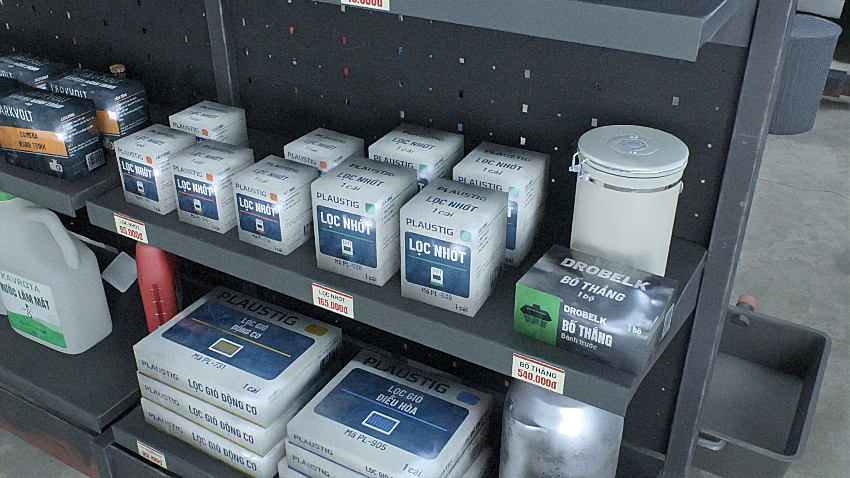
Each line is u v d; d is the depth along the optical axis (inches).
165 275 58.81
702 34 27.53
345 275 40.46
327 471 45.62
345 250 39.68
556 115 44.40
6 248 57.47
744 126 38.69
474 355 36.46
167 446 52.08
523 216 39.91
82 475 58.29
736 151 39.42
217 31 53.48
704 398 47.34
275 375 48.12
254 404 46.73
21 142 50.08
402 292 38.79
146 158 44.48
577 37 29.51
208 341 50.94
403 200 39.63
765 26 36.29
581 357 34.94
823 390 66.15
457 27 45.14
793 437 58.56
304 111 53.73
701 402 46.87
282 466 47.74
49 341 60.12
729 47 38.22
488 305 38.27
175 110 59.63
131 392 56.53
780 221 90.43
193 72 57.49
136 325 63.24
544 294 34.71
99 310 60.54
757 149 38.86
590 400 34.15
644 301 34.09
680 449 49.11
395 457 43.52
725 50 38.38
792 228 89.08
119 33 59.68
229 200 43.85
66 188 48.75
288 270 40.61
